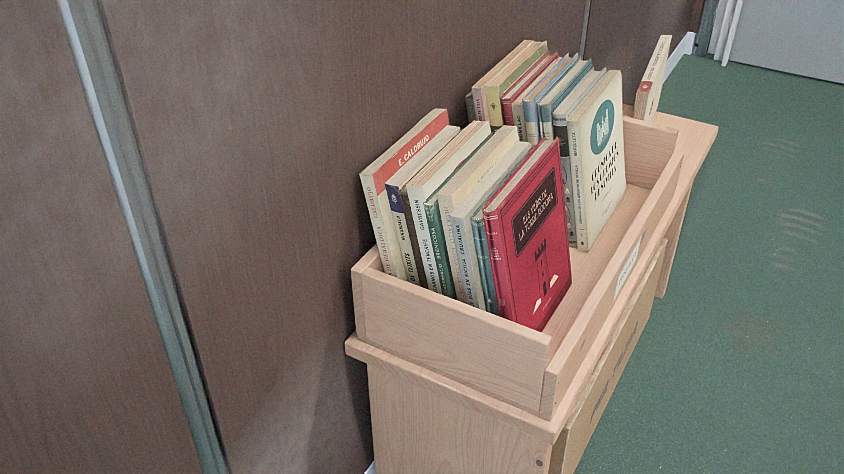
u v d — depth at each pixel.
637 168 1.110
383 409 0.990
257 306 0.725
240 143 0.630
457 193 0.773
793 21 2.122
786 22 2.133
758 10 2.152
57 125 0.472
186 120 0.568
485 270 0.793
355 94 0.762
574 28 1.315
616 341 1.119
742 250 1.587
